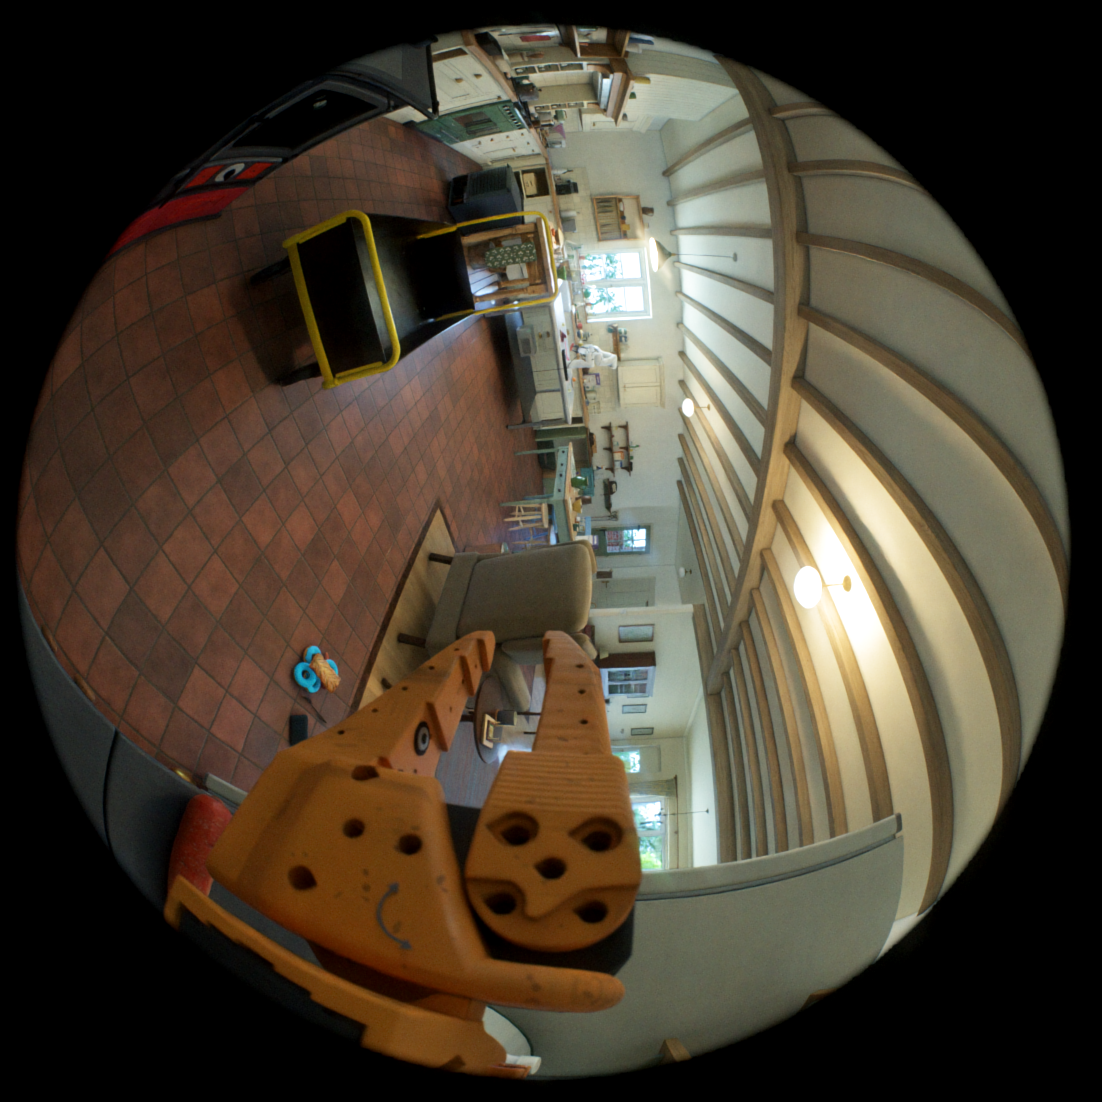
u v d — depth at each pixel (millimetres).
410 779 50
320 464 1586
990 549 774
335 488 1699
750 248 2473
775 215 1594
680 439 6904
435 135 2055
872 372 1446
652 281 5276
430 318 2102
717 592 4986
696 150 2440
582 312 5766
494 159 3430
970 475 867
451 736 94
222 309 911
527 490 6041
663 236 4730
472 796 3013
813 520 2415
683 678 7564
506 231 2544
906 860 820
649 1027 293
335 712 1564
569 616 2037
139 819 108
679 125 2632
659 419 6926
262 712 1142
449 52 622
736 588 3839
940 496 1089
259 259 1010
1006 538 669
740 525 4170
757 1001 266
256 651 1167
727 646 4299
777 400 2411
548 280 2773
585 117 2483
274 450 1297
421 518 2593
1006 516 662
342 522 1751
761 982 314
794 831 2215
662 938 472
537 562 2373
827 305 1682
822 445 2163
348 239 919
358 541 1879
